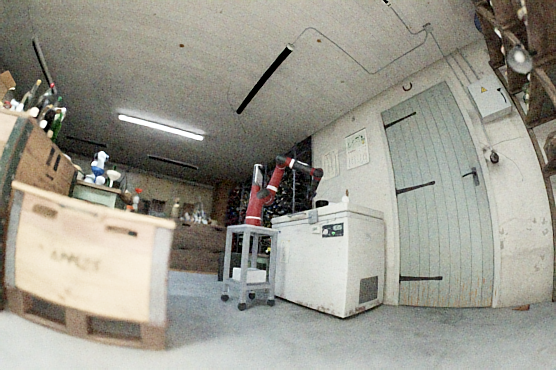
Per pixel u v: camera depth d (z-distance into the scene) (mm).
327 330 995
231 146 3541
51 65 1111
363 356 631
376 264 1434
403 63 1497
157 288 631
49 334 276
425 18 938
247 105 2457
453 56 1117
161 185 5038
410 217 1489
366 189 1979
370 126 2058
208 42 1506
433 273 1180
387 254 1604
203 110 2551
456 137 1182
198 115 2658
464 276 946
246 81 2044
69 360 238
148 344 540
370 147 2020
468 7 609
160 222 679
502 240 745
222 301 1543
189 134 3062
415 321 915
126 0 851
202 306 1309
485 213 909
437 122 1348
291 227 1866
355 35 1340
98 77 1636
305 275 1550
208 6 1126
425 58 1342
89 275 491
